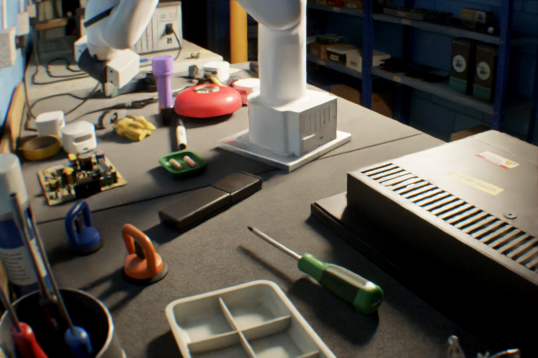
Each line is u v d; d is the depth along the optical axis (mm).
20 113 992
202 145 861
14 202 251
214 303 439
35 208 595
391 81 3044
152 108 1068
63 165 741
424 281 472
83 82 1270
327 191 705
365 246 543
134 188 687
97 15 718
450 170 618
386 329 430
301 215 637
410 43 2800
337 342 412
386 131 948
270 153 802
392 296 479
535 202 531
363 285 452
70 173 663
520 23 2161
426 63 2755
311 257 502
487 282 438
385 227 564
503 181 586
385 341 413
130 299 443
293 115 775
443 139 2750
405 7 2589
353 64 2833
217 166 777
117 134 902
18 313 277
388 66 2580
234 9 2114
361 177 598
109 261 503
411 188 571
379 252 530
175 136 901
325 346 378
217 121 988
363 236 554
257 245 565
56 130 854
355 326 434
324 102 820
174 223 572
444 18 2227
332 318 445
